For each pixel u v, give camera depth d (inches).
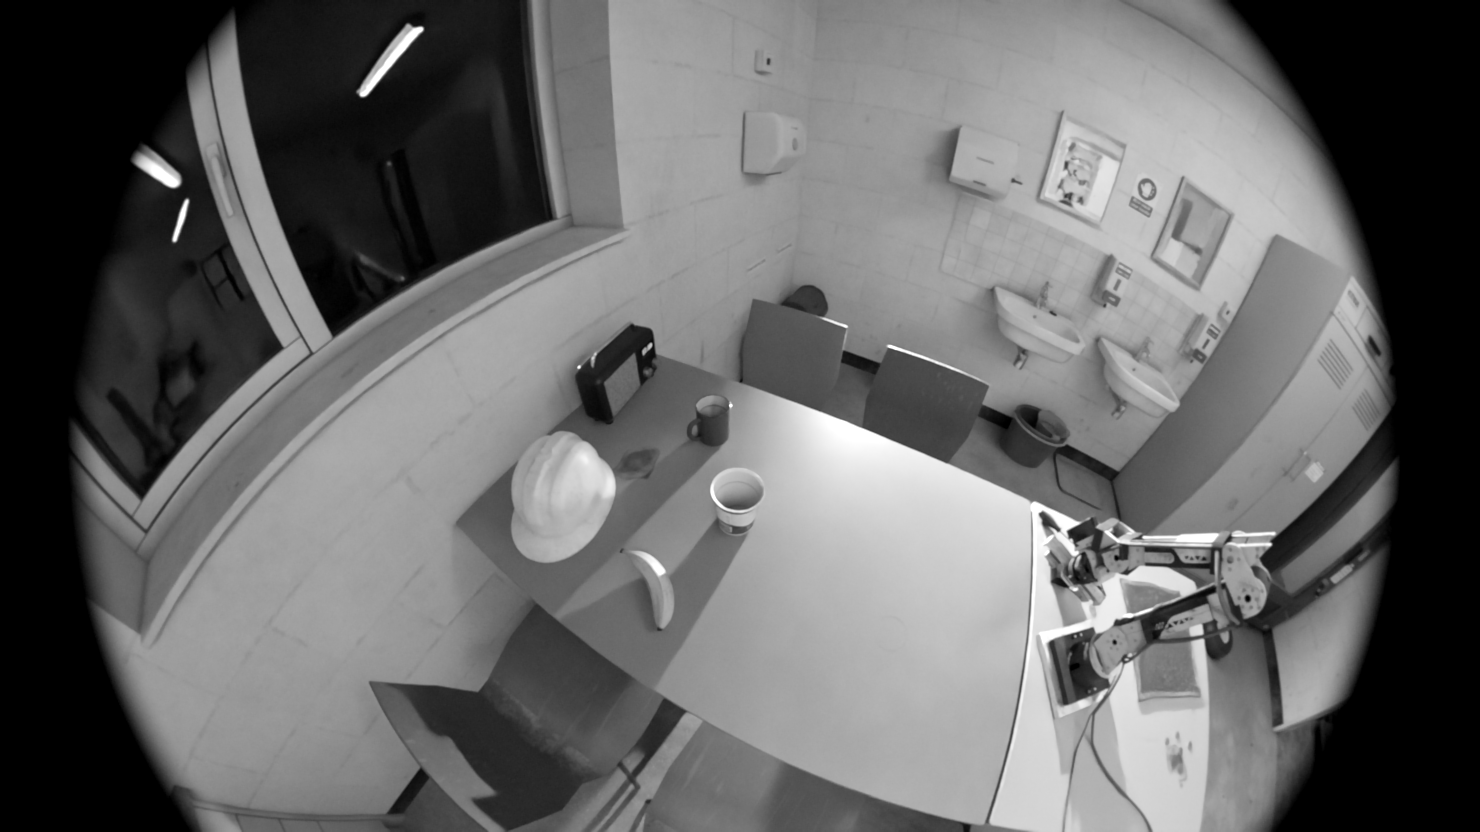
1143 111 21.65
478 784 14.19
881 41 39.44
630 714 26.97
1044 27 22.61
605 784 33.29
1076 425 67.08
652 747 37.37
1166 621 11.15
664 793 22.42
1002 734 16.61
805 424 36.42
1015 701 18.03
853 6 36.02
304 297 14.80
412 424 22.02
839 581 25.41
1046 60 26.99
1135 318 45.27
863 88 47.90
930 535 27.92
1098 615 21.27
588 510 27.01
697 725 39.78
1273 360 18.57
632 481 31.13
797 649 22.07
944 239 61.12
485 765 16.68
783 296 84.87
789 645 22.26
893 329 80.66
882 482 31.67
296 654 13.72
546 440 27.17
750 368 55.67
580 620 22.76
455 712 20.12
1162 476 47.66
